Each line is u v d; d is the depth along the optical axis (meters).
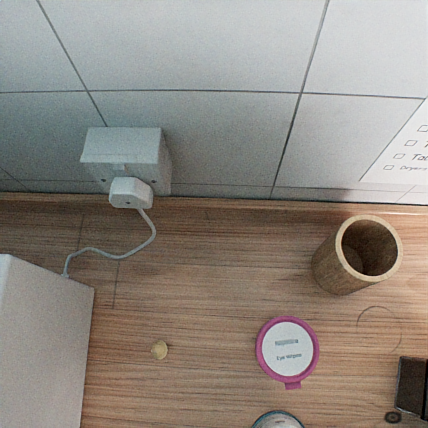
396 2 0.205
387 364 0.483
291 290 0.529
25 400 0.333
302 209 0.512
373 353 0.490
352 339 0.499
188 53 0.260
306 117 0.328
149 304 0.532
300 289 0.529
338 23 0.224
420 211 0.501
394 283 0.524
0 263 0.311
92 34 0.246
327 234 0.557
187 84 0.294
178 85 0.296
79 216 0.590
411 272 0.528
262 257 0.550
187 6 0.220
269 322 0.457
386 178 0.432
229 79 0.285
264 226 0.567
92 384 0.494
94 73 0.285
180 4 0.219
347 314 0.512
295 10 0.218
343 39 0.237
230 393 0.482
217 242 0.562
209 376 0.491
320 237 0.556
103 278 0.549
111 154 0.350
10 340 0.312
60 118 0.351
